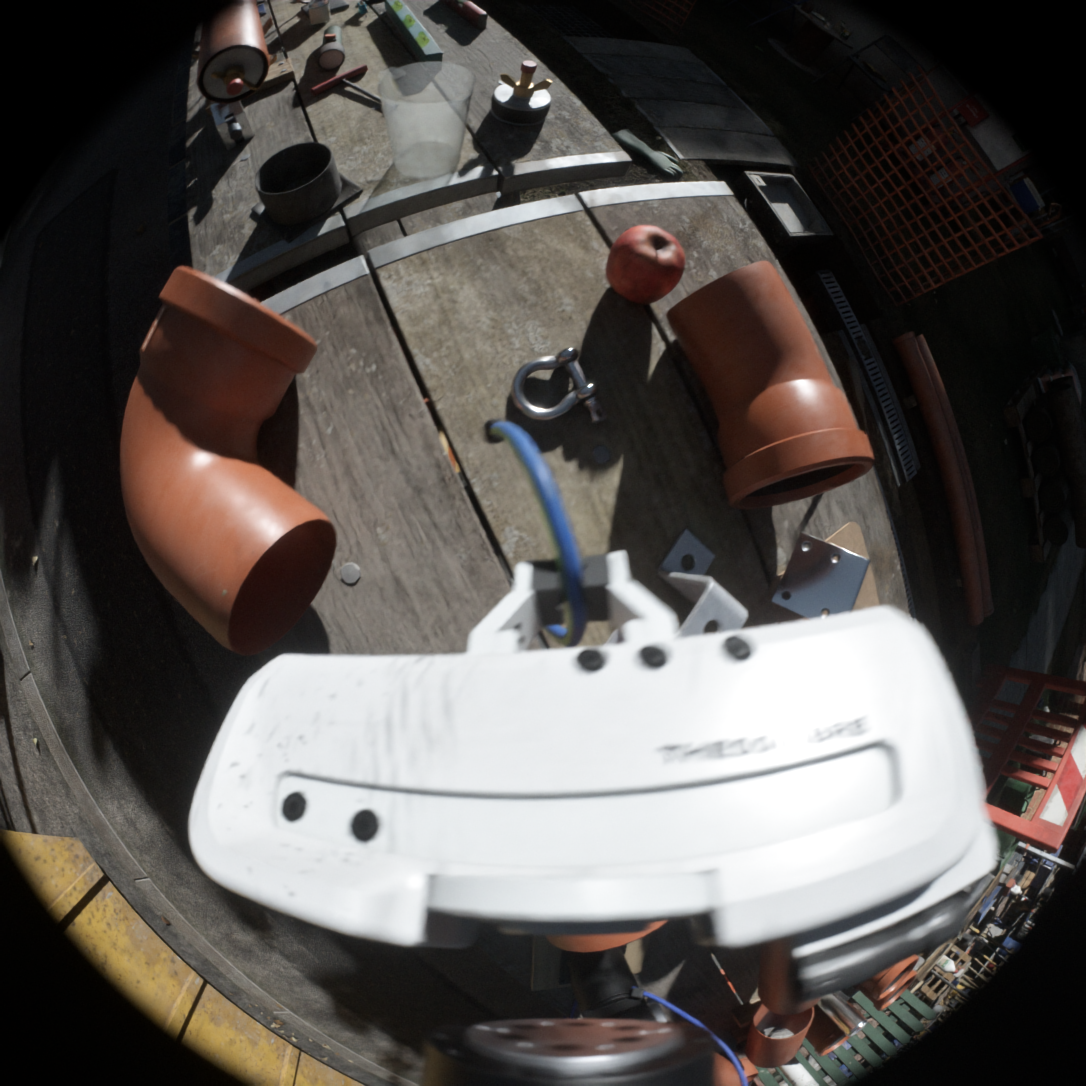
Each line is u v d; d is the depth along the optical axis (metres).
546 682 0.097
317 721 0.095
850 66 1.313
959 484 1.377
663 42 1.303
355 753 0.087
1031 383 1.850
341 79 0.390
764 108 1.402
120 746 0.846
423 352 0.326
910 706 0.071
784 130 1.425
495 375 0.338
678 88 1.290
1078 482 1.422
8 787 0.626
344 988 0.958
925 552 1.616
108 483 0.867
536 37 1.149
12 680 0.709
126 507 0.189
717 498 0.376
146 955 0.600
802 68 1.551
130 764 0.851
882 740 0.068
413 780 0.081
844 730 0.072
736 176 1.621
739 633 0.100
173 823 0.875
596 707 0.090
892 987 0.371
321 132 0.403
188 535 0.186
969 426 1.623
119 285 0.838
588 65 1.199
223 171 0.371
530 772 0.080
